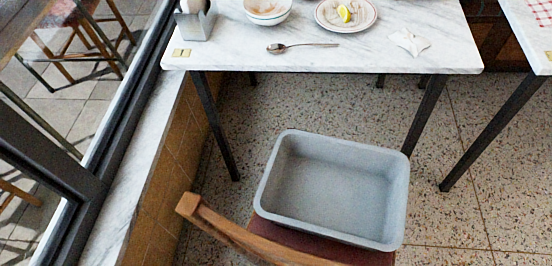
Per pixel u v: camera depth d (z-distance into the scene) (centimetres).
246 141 157.5
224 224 46.4
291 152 95.0
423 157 145.7
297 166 94.9
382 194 88.0
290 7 82.8
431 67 75.0
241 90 177.4
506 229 125.1
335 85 174.7
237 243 65.3
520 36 80.0
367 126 157.7
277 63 78.8
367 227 83.1
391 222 78.0
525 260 118.3
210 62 80.7
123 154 95.3
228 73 185.8
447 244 123.4
